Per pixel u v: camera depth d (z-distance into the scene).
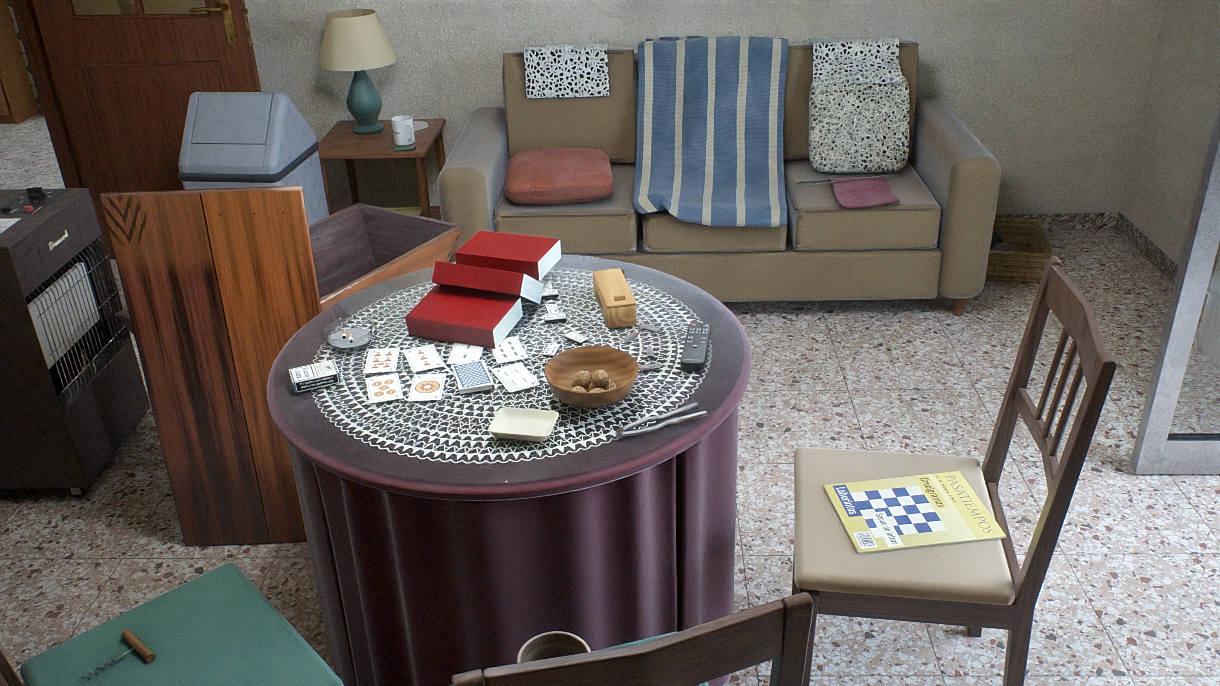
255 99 3.482
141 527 2.805
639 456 1.733
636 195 3.677
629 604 1.874
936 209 3.527
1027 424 1.985
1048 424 1.876
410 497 1.716
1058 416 3.143
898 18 4.025
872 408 3.215
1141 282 3.935
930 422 3.136
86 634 1.791
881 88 3.735
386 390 1.934
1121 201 4.349
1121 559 2.570
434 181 4.397
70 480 2.866
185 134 3.485
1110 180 4.307
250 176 3.438
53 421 2.774
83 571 2.652
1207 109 3.675
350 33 3.812
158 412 2.559
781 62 3.779
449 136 4.302
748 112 3.798
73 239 2.825
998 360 3.452
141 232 2.368
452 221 3.557
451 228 3.196
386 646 1.921
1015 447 3.007
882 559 1.898
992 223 3.523
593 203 3.644
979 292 3.644
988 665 2.281
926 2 3.994
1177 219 3.895
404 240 3.303
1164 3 3.970
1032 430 1.957
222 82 3.999
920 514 2.001
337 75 4.196
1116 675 2.245
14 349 2.672
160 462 3.076
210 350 2.491
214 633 1.783
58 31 3.971
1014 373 2.041
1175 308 2.627
